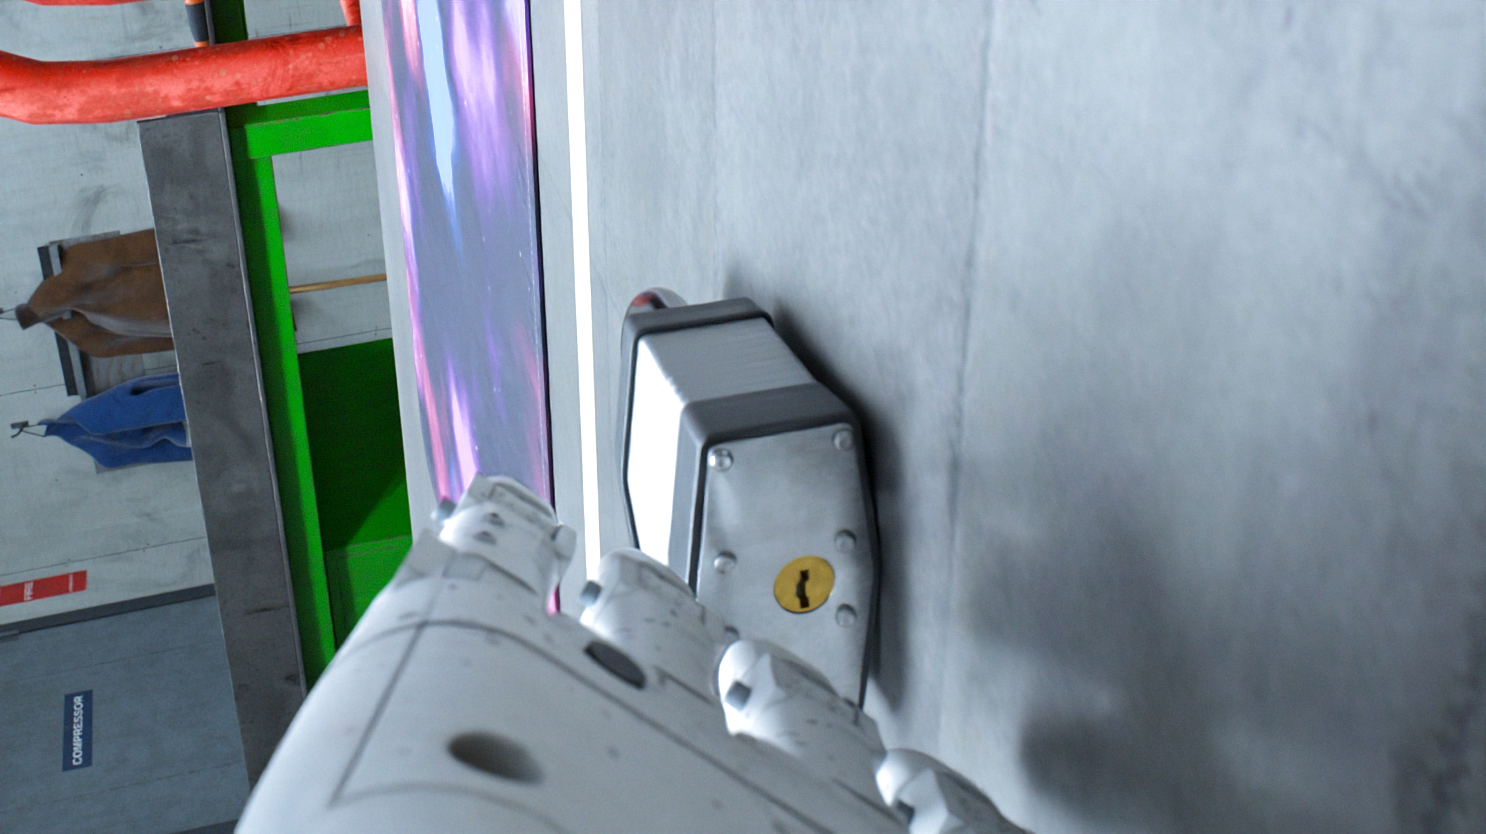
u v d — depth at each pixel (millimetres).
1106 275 170
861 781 163
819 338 260
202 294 2123
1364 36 127
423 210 792
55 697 5283
